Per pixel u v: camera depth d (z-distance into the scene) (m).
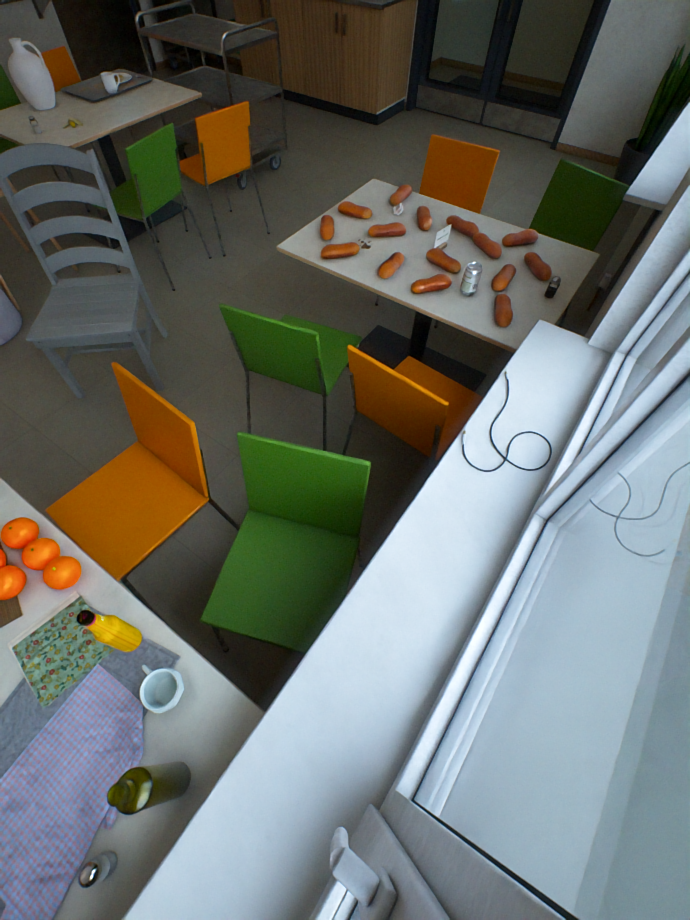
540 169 3.968
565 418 1.171
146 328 2.385
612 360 1.227
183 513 1.487
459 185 2.455
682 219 1.002
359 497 1.277
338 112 4.637
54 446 2.200
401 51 4.212
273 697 1.584
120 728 0.895
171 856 0.674
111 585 1.069
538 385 1.238
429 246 1.919
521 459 1.095
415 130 4.436
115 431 2.257
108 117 2.699
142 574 1.835
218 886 0.656
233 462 2.155
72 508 1.494
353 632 0.861
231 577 1.364
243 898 0.649
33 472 2.113
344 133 4.381
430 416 1.396
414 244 1.927
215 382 2.456
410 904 0.285
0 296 2.530
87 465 2.138
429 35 4.248
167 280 2.986
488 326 1.622
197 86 3.467
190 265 3.087
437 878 0.329
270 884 0.657
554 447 1.117
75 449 2.191
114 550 1.410
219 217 3.455
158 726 0.905
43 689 0.935
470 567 0.937
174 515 1.482
